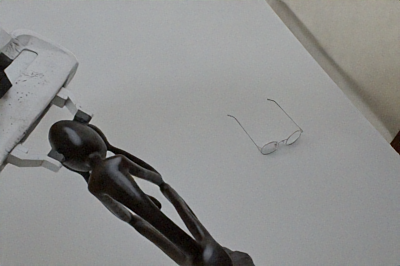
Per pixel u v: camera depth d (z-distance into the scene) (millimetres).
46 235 767
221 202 808
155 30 1172
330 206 804
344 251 747
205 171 856
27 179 846
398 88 931
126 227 775
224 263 414
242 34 1161
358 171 858
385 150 893
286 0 1303
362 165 868
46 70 441
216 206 802
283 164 868
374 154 886
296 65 1074
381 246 754
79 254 743
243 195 819
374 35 960
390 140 1005
